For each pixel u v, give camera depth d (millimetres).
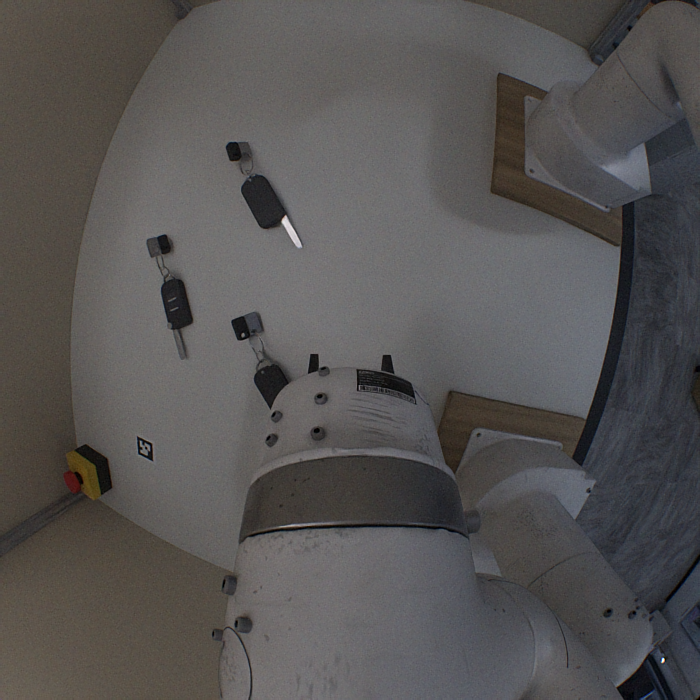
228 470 359
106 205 337
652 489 1049
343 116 289
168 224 328
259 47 282
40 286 289
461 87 265
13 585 128
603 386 293
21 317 262
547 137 213
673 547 1045
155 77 302
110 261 346
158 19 239
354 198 301
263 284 324
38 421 309
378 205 299
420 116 279
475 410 300
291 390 125
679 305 922
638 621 53
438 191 290
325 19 265
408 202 295
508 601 62
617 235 253
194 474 368
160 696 121
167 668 170
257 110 298
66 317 358
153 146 318
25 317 270
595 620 74
